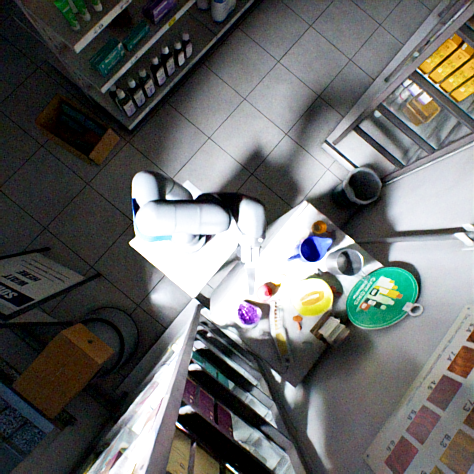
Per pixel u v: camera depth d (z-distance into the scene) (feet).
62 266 5.562
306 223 3.585
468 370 1.898
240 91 6.656
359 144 6.331
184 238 2.707
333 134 6.300
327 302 3.286
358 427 2.333
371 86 6.484
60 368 3.964
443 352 2.148
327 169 6.666
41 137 6.173
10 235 5.939
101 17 3.940
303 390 3.344
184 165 6.385
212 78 6.626
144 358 5.541
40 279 4.786
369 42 7.060
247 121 6.605
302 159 6.636
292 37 6.894
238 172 6.477
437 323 2.408
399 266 3.498
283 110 6.705
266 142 6.598
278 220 4.771
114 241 6.107
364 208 6.245
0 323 3.597
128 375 5.492
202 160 6.431
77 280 5.352
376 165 6.321
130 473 1.657
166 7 4.901
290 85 6.777
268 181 6.518
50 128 6.124
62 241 6.016
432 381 2.057
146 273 6.103
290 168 6.591
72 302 5.923
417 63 3.731
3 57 6.259
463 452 1.600
